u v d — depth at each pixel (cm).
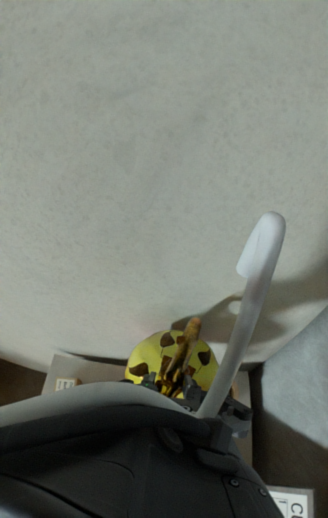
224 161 13.8
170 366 21.2
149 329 37.1
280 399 35.7
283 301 26.6
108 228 20.2
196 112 11.3
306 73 7.2
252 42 6.7
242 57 7.7
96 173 15.7
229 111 10.8
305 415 25.2
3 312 43.1
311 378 27.0
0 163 14.8
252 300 5.6
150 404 5.3
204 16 5.9
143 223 19.3
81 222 19.9
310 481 15.9
